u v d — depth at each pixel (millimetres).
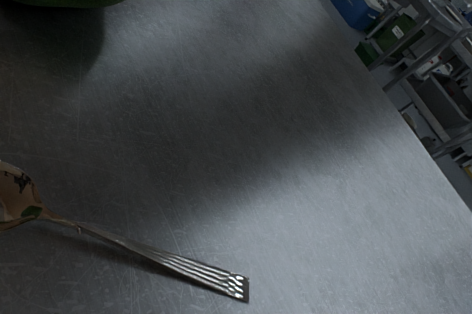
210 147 189
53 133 139
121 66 182
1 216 111
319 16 447
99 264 122
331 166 256
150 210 146
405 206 293
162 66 202
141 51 198
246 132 216
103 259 124
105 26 192
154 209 147
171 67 207
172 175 163
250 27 304
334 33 445
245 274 157
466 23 3615
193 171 172
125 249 126
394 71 4405
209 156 185
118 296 120
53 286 110
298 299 167
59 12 177
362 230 234
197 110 199
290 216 197
